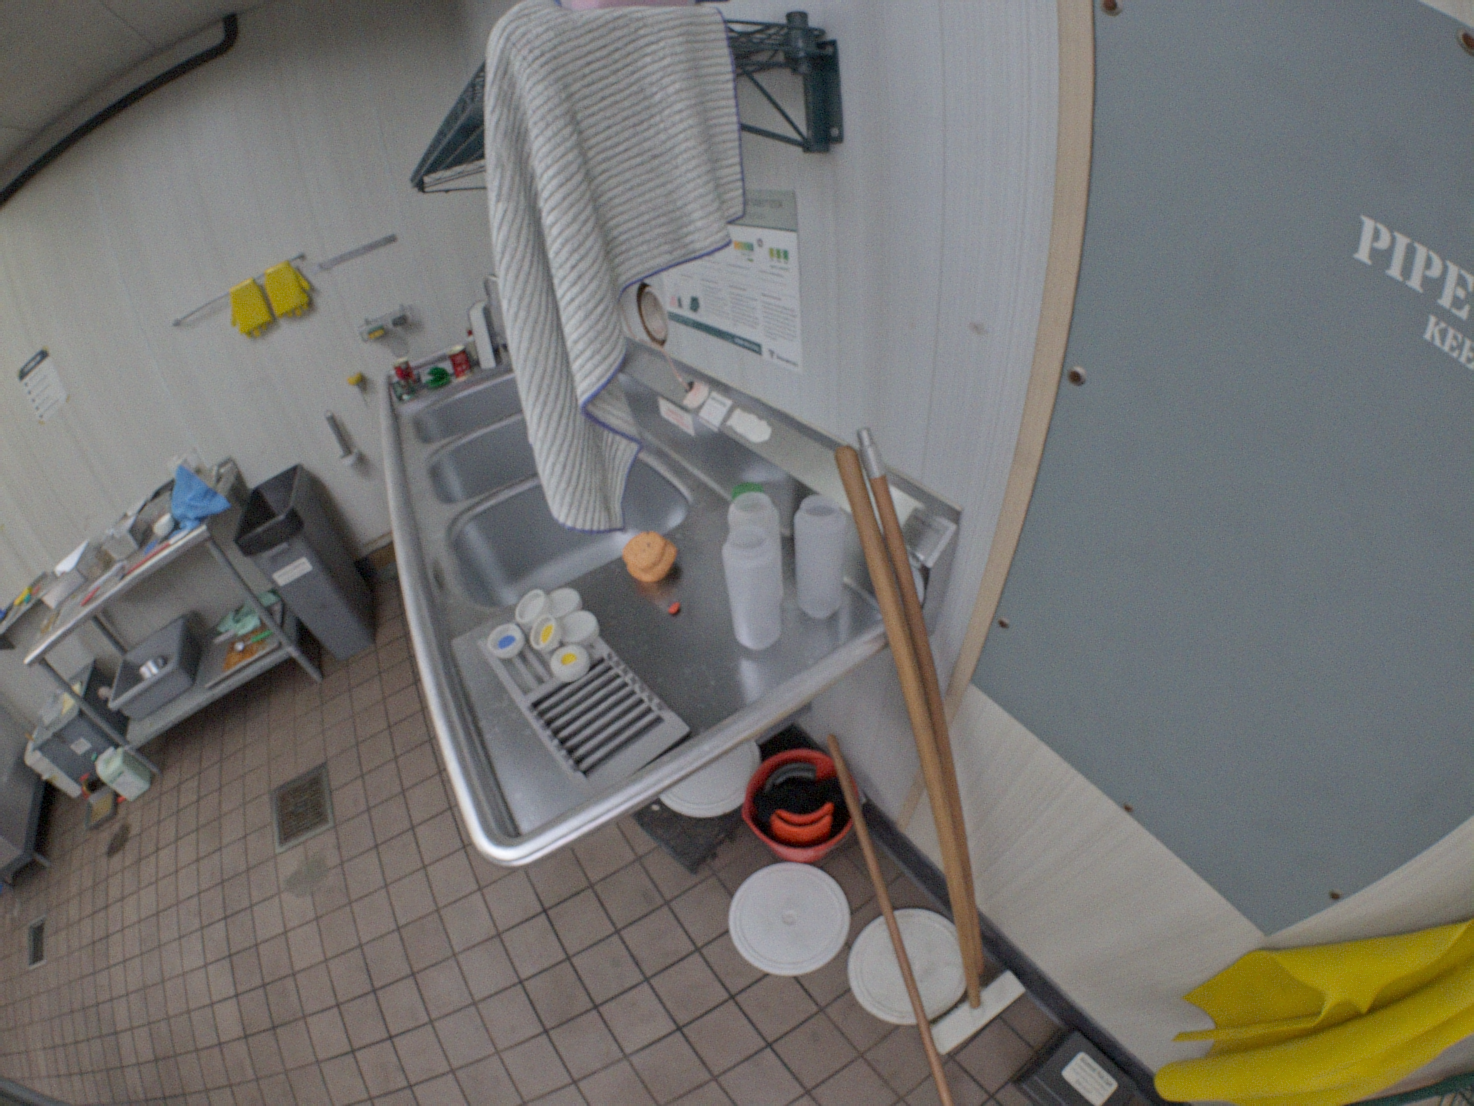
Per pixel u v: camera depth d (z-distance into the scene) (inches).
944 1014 38.85
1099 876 26.42
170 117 31.68
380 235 65.86
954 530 26.15
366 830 56.89
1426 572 7.65
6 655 41.56
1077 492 19.17
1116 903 25.65
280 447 72.90
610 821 22.15
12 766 38.42
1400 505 8.11
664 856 54.78
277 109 43.28
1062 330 16.58
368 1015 38.58
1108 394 16.16
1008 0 10.38
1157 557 17.04
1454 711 6.89
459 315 81.43
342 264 64.65
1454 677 6.91
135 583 47.25
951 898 32.21
